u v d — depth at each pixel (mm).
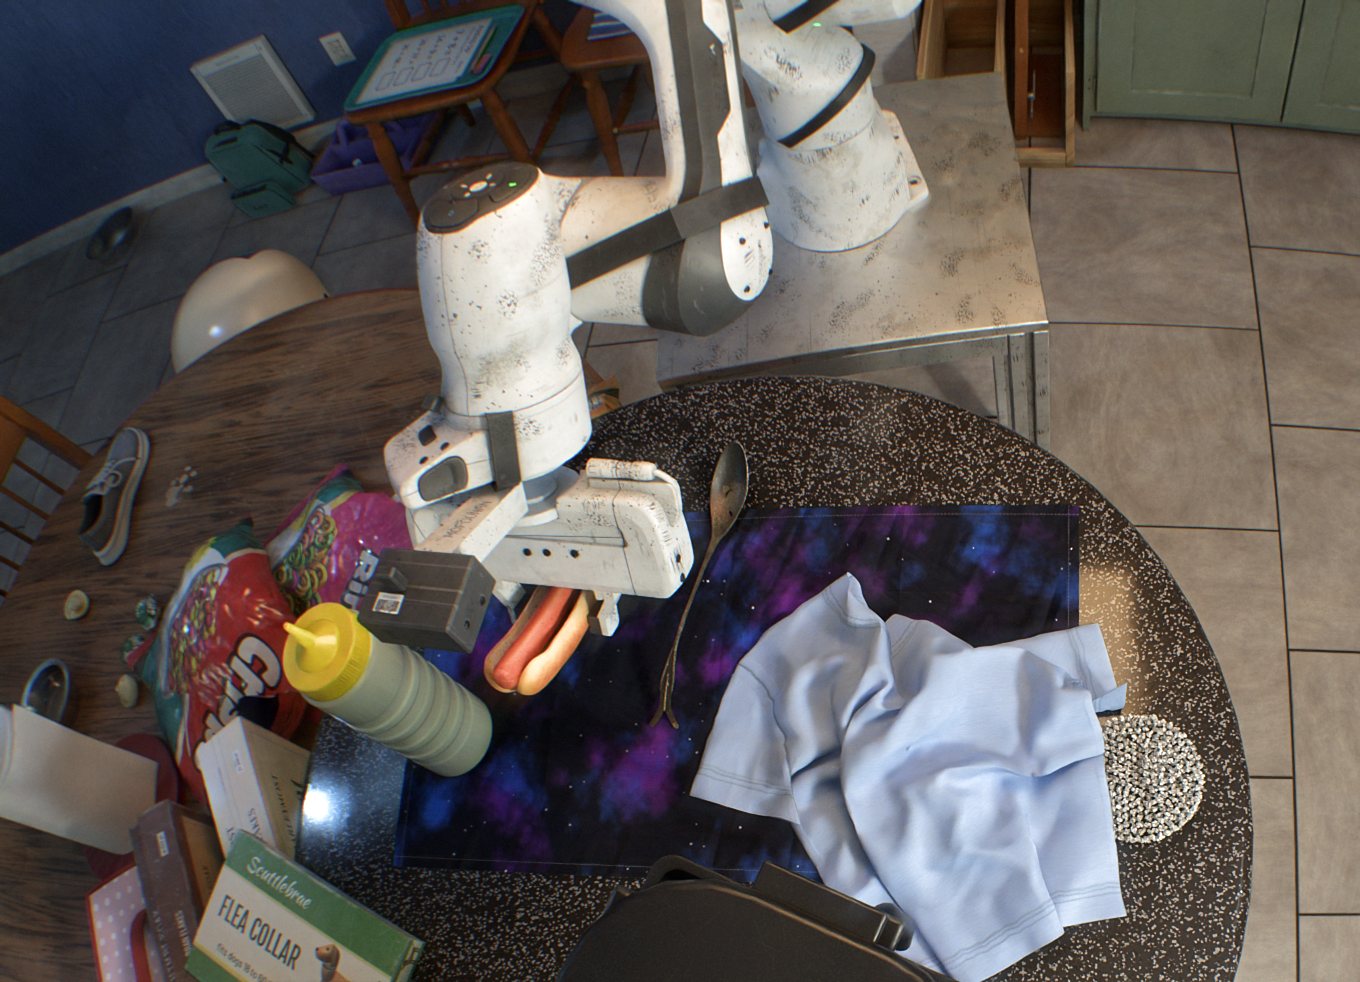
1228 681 1943
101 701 1224
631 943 480
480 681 859
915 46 2102
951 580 857
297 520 1191
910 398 900
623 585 693
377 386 1306
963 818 784
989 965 780
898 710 793
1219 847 801
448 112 2438
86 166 2232
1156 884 797
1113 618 845
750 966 475
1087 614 847
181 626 1098
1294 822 1881
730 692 842
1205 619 1972
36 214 2348
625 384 2157
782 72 852
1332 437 2050
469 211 499
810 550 870
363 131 2395
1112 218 2201
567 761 838
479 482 605
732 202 570
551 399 593
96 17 1695
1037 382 1148
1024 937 779
